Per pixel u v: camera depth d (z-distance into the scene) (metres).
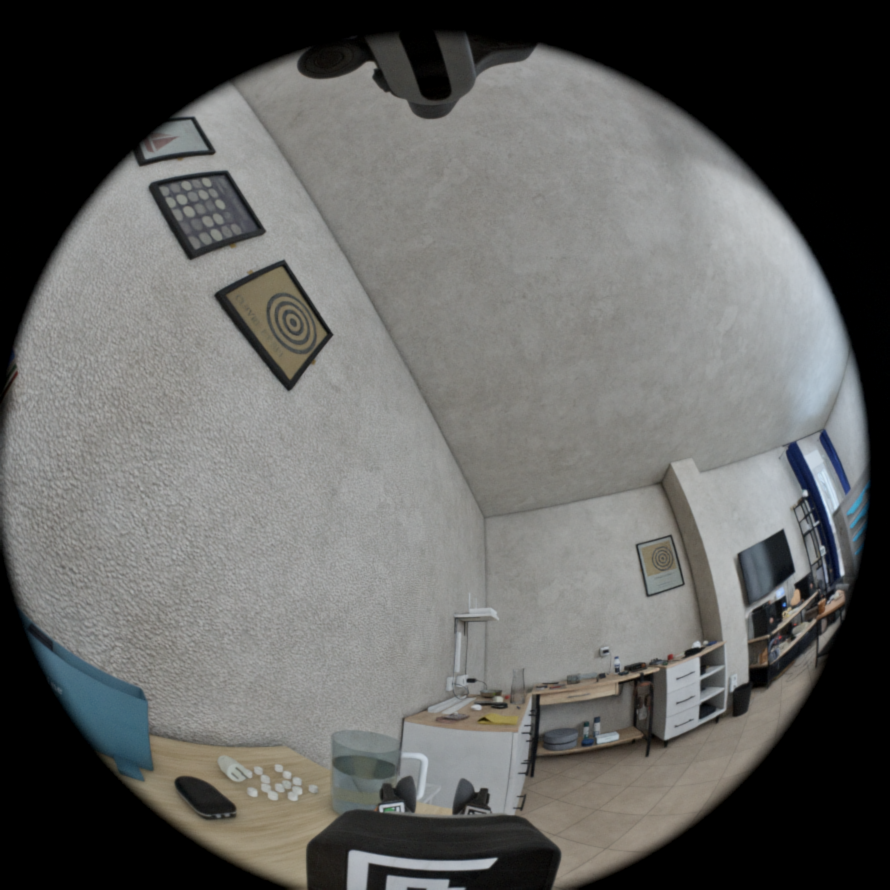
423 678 1.005
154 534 0.277
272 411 0.597
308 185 0.675
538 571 2.350
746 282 0.518
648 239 0.700
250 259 0.499
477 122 0.425
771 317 0.539
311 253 0.772
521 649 1.966
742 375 1.053
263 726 0.319
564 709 1.463
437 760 0.610
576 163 0.507
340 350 0.923
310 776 0.230
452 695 1.243
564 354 1.381
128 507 0.236
